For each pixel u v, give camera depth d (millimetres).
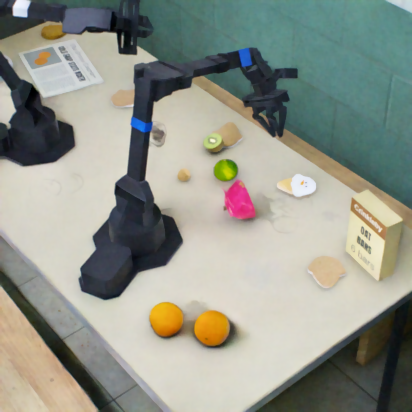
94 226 2057
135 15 2117
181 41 3234
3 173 2222
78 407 2014
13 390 2057
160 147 2287
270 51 2814
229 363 1734
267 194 2128
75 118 2400
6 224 2072
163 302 1780
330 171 2651
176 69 1823
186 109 2417
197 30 3111
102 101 2460
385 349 2674
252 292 1880
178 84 1785
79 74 2561
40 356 2133
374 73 2463
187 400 1669
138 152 1846
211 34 3049
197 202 2113
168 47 3332
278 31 2732
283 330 1795
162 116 2395
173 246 1983
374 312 1826
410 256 1950
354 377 2597
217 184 2163
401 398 2534
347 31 2474
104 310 1852
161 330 1751
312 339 1775
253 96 2086
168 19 3238
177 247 1980
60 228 2055
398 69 2377
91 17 2020
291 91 2821
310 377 2601
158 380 1707
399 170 2566
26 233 2046
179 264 1952
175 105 2434
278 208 2087
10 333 2193
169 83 1757
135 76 1803
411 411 2499
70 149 2287
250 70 2041
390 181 2623
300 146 2752
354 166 2732
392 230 1797
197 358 1746
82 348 2712
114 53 2658
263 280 1906
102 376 2627
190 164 2228
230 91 3118
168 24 3254
